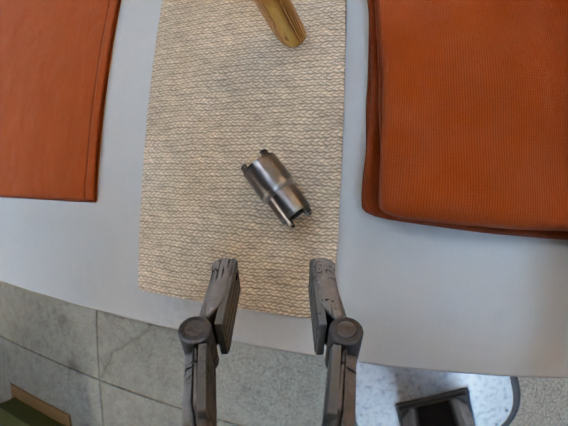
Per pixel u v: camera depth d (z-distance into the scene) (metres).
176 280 0.311
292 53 0.279
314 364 1.085
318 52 0.273
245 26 0.293
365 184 0.247
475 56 0.208
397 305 0.258
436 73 0.217
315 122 0.274
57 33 0.370
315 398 1.083
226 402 1.179
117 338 1.329
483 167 0.208
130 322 1.306
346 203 0.270
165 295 0.319
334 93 0.269
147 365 1.283
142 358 1.290
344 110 0.271
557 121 0.198
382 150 0.225
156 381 1.271
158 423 1.273
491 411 0.691
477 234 0.240
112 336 1.337
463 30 0.210
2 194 0.399
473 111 0.212
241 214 0.292
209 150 0.302
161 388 1.265
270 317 0.288
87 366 1.388
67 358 1.429
